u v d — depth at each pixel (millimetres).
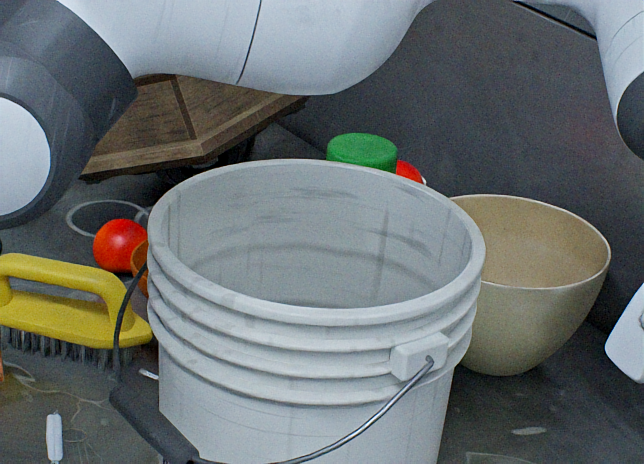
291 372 904
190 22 763
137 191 1620
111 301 1281
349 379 918
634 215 1381
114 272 1443
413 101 1611
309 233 1096
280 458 946
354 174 1072
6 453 1180
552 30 1414
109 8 761
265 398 926
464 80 1535
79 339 1285
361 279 1104
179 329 936
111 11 761
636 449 1258
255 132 1534
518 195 1507
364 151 1333
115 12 761
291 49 775
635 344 933
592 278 1273
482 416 1287
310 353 905
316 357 906
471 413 1290
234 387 921
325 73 790
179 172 1546
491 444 1250
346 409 929
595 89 1386
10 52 728
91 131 756
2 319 1301
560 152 1444
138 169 1519
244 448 950
